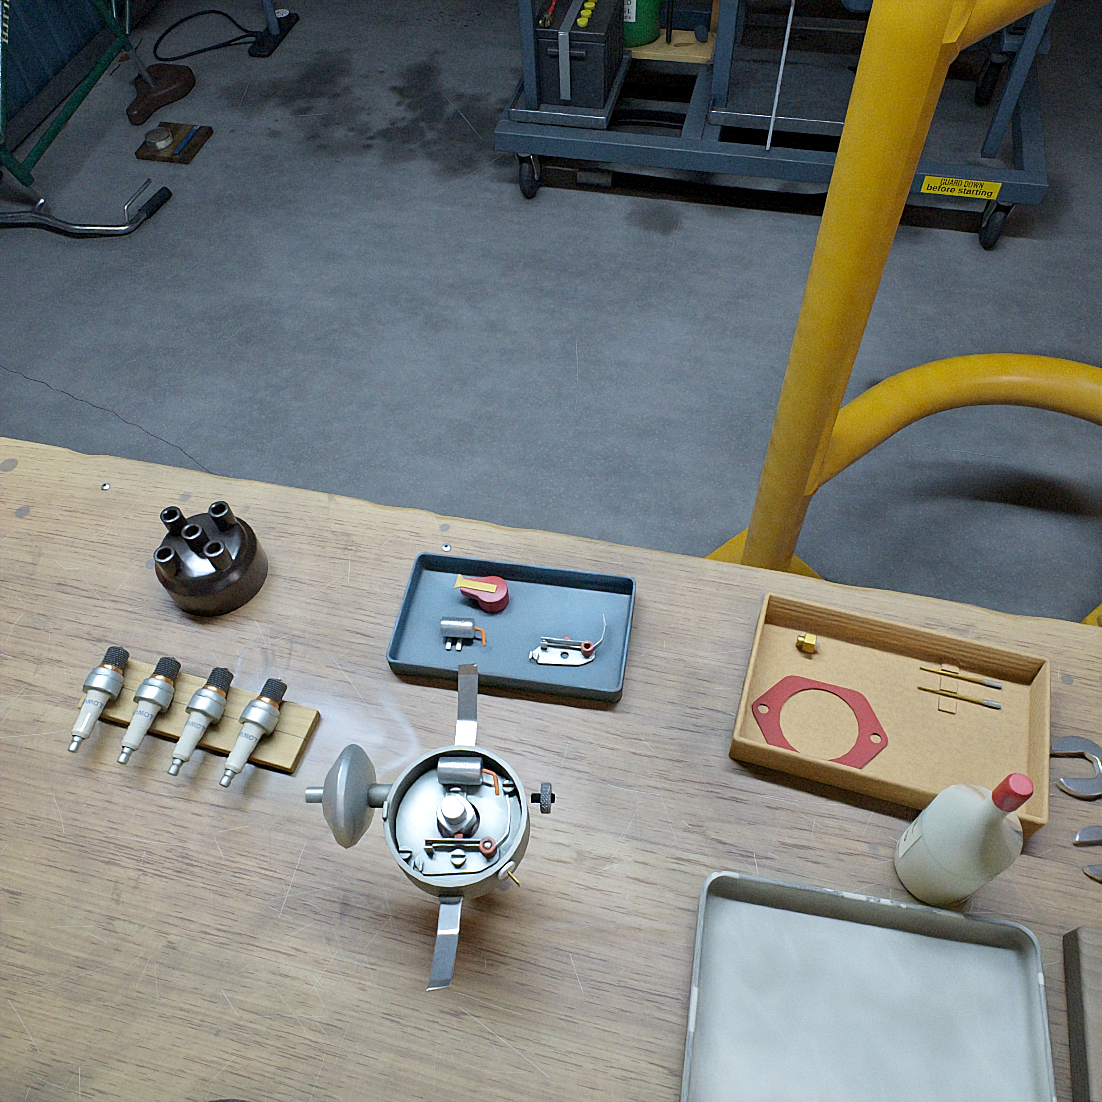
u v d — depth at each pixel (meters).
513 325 2.093
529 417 1.929
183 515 0.609
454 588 0.602
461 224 2.315
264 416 1.965
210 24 2.973
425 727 0.566
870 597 0.605
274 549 0.648
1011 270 2.125
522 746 0.556
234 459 1.899
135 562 0.647
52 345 2.124
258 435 1.934
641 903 0.501
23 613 0.627
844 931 0.486
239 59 2.836
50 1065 0.469
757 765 0.543
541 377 1.995
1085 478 1.774
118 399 2.014
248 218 2.369
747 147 2.100
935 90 0.835
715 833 0.521
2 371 2.081
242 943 0.498
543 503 1.798
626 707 0.568
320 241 2.301
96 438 1.950
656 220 2.289
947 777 0.530
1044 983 0.451
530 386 1.981
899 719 0.552
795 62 2.288
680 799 0.533
